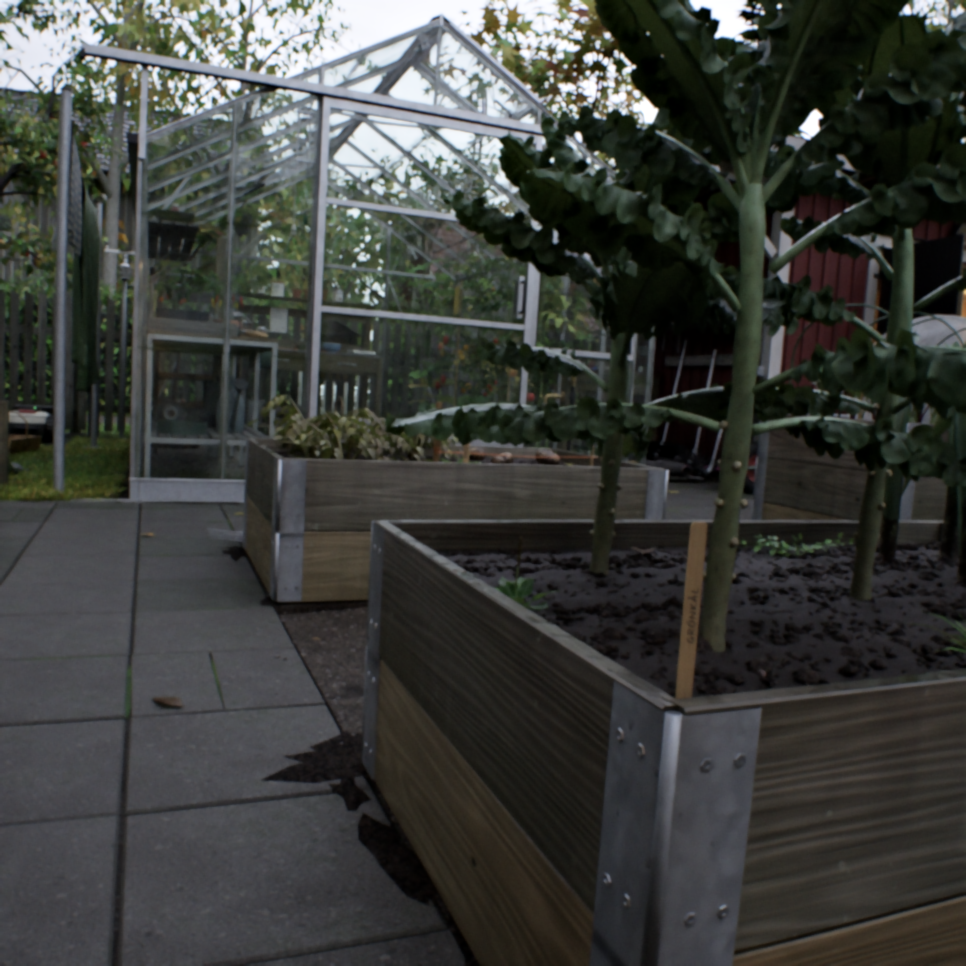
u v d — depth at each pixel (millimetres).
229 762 1304
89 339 5316
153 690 1582
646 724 577
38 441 5909
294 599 2270
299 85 3949
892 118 837
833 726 611
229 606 2209
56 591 2235
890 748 636
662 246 790
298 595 2273
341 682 1696
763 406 1099
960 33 952
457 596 935
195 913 925
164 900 944
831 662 848
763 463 3722
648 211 694
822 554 1487
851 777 624
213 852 1050
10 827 1066
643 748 579
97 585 2328
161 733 1392
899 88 742
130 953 850
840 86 778
